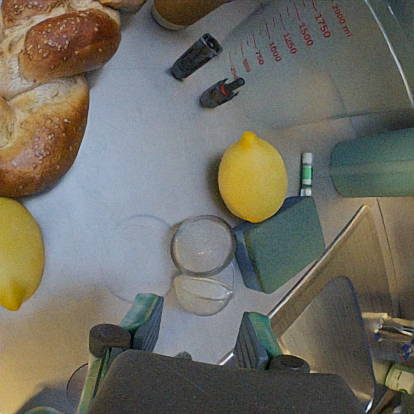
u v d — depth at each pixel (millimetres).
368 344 434
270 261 274
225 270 287
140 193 246
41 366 198
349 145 348
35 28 136
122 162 238
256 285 279
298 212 292
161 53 254
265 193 236
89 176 225
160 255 255
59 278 211
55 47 142
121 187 238
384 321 438
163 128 256
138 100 244
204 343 275
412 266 433
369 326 430
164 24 247
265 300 313
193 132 271
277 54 211
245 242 267
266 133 315
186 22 239
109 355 86
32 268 149
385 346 473
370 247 419
